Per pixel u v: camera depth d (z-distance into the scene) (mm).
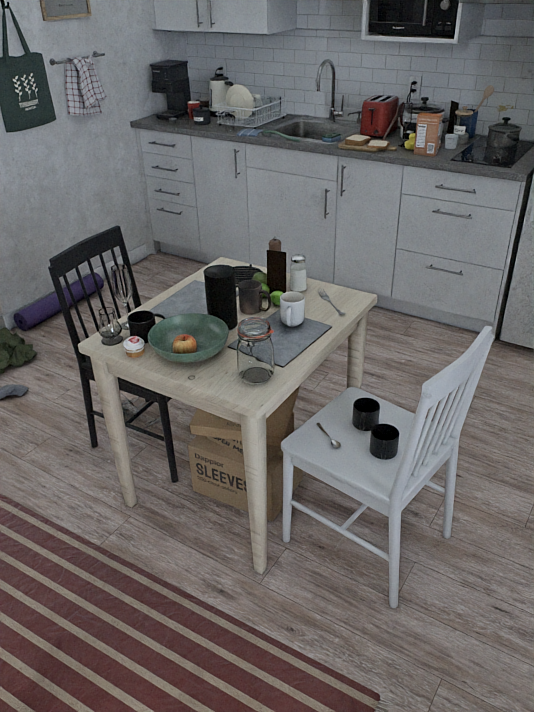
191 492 2490
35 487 2536
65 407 2981
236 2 3531
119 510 2420
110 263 4152
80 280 2417
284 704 1776
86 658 1907
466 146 3279
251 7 3497
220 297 1997
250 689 1814
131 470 2358
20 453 2712
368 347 3361
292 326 2081
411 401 2952
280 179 3612
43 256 3689
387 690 1807
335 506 2408
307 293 2292
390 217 3355
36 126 3380
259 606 2049
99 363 2056
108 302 3874
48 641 1958
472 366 1721
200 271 2474
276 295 2189
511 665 1860
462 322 3494
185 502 2446
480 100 3390
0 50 3116
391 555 1913
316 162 3436
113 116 3845
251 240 3941
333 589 2096
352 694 1795
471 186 3046
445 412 1785
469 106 3434
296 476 2464
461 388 1794
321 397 2997
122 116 3907
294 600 2065
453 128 3457
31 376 3210
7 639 1967
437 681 1825
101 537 2309
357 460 1955
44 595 2099
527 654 1888
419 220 3274
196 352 1838
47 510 2428
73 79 3474
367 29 3195
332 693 1798
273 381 1829
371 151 3228
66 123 3568
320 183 3485
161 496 2476
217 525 2343
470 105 3429
